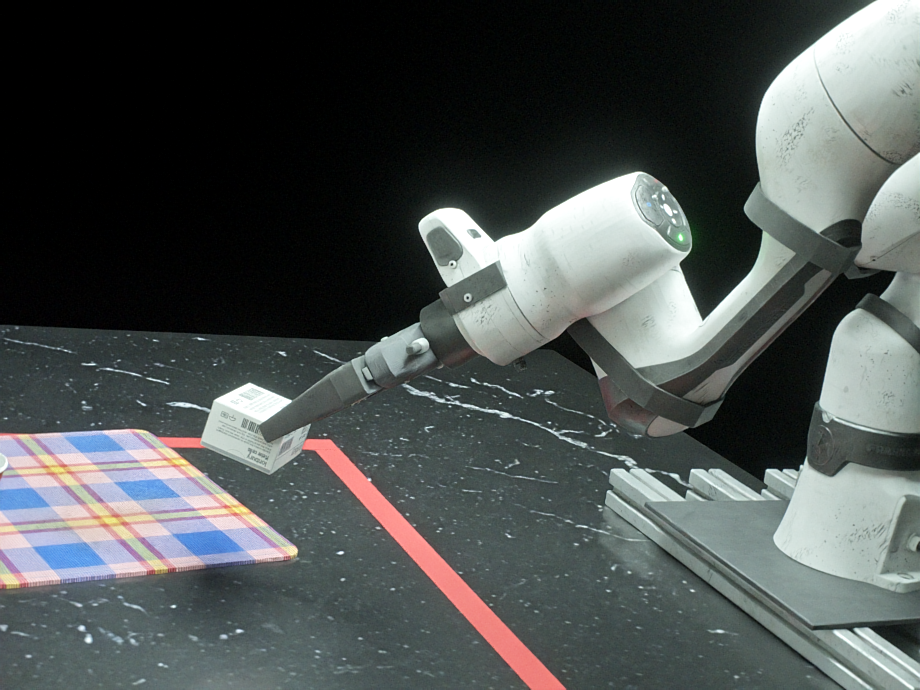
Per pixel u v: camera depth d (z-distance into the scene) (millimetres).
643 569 1481
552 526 1563
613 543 1541
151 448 1594
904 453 1383
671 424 1206
